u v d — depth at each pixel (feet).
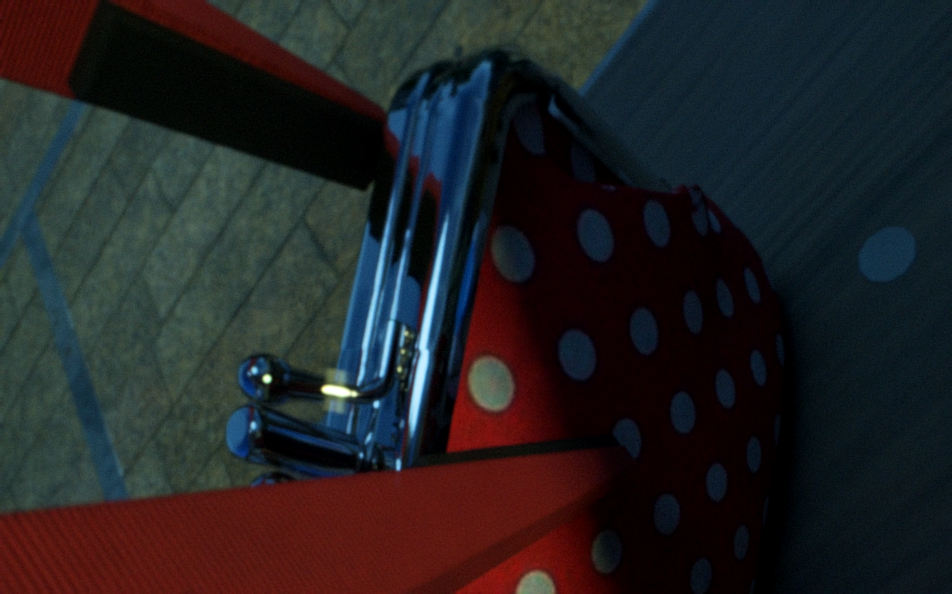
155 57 0.202
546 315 0.265
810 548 0.430
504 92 0.239
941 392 0.402
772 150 0.468
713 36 0.498
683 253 0.319
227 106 0.226
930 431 0.403
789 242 0.455
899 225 0.422
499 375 0.254
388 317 0.237
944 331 0.404
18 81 0.192
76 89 0.198
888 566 0.407
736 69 0.487
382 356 0.225
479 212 0.238
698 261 0.330
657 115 0.515
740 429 0.364
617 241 0.285
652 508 0.317
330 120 0.253
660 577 0.327
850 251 0.435
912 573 0.400
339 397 0.220
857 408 0.424
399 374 0.229
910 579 0.400
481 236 0.241
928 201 0.415
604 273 0.281
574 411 0.277
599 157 0.287
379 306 0.243
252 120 0.235
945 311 0.405
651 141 0.515
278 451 0.207
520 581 0.269
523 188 0.255
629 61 0.532
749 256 0.393
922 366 0.408
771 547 0.442
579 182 0.270
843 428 0.427
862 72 0.442
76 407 6.273
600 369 0.284
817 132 0.453
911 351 0.412
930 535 0.397
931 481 0.400
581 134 0.276
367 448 0.237
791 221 0.456
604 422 0.289
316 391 0.216
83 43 0.193
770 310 0.403
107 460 5.909
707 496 0.346
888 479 0.411
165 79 0.208
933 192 0.414
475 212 0.236
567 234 0.268
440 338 0.231
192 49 0.206
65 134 6.936
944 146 0.414
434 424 0.234
